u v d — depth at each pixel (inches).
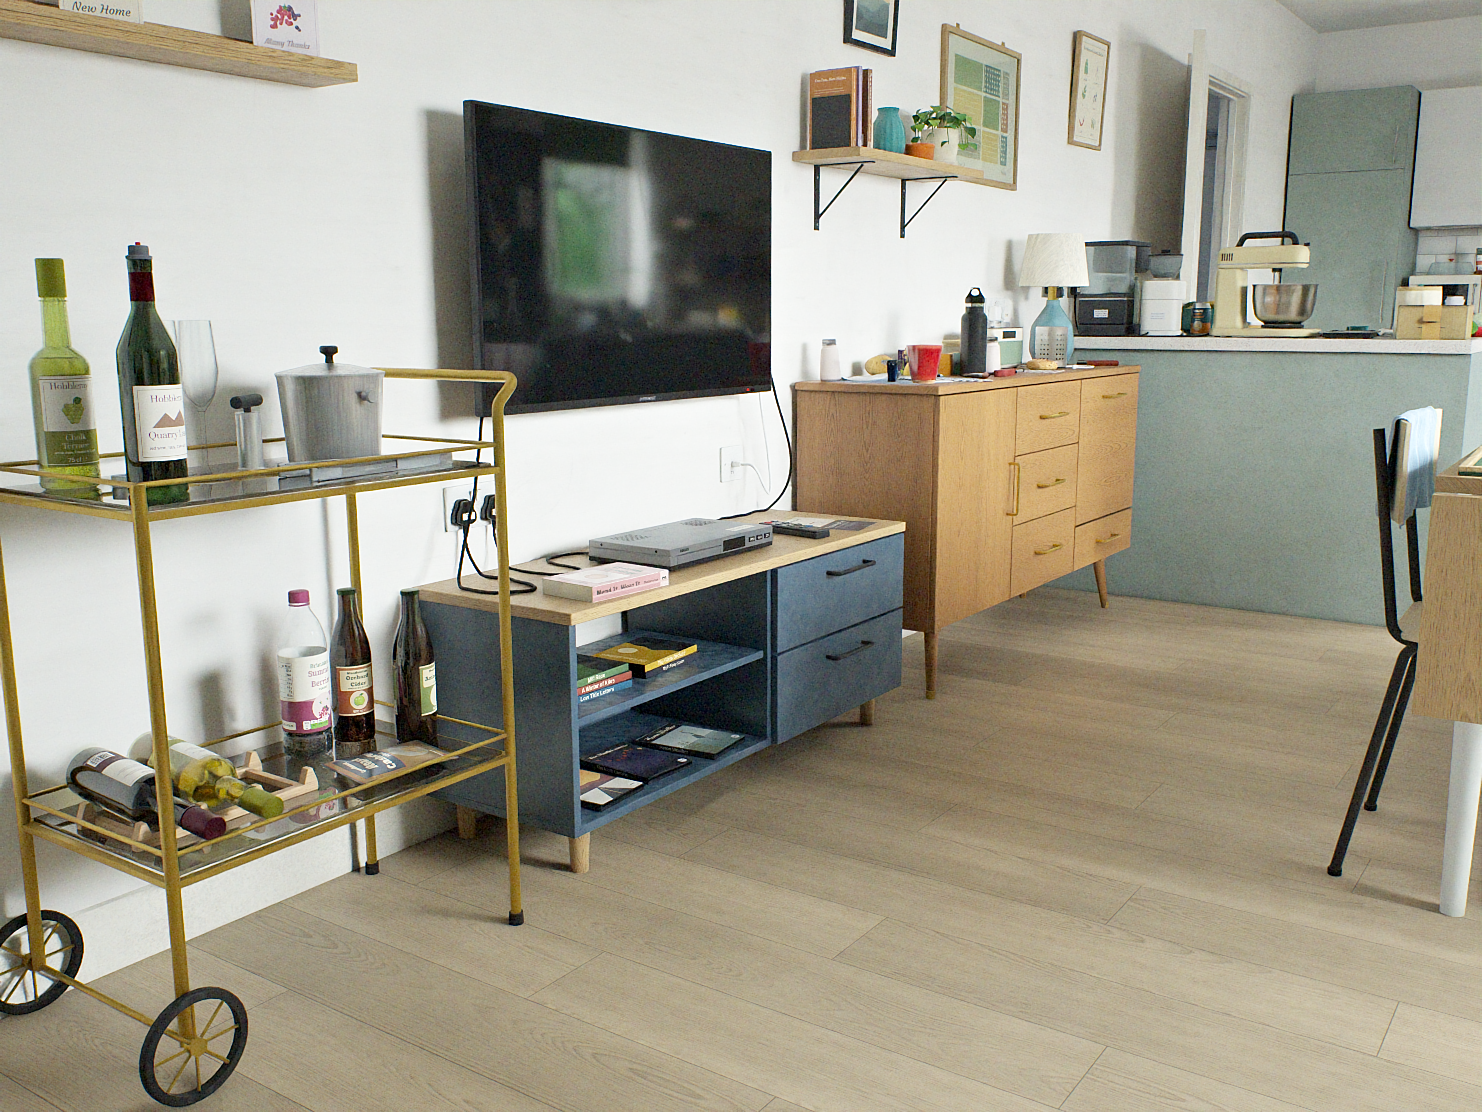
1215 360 174.97
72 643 77.40
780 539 117.08
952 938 85.09
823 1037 73.53
